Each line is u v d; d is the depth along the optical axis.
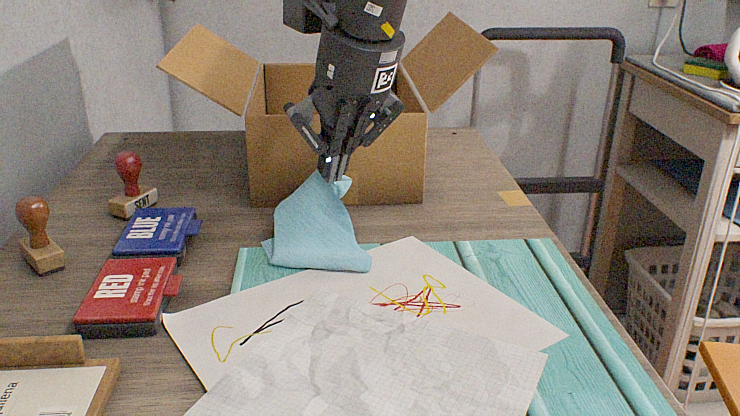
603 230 1.774
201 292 0.603
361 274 0.629
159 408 0.464
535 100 1.675
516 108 1.679
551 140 1.726
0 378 0.471
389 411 0.458
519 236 0.714
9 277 0.623
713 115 1.256
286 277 0.622
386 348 0.523
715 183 1.282
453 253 0.671
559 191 1.573
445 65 0.809
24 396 0.454
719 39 1.649
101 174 0.862
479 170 0.892
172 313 0.572
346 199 0.777
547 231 0.726
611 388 0.485
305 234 0.682
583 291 0.607
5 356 0.480
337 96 0.595
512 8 1.571
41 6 0.845
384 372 0.496
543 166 1.756
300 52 1.571
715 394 1.600
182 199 0.792
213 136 1.008
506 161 1.740
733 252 1.812
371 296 0.594
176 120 1.614
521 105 1.677
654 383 0.495
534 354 0.518
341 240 0.679
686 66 1.435
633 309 1.757
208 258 0.661
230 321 0.556
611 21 1.605
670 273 1.812
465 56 0.775
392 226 0.733
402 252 0.670
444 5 1.554
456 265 0.647
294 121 0.588
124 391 0.480
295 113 0.591
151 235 0.661
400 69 0.944
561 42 1.617
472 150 0.965
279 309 0.573
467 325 0.555
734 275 1.828
